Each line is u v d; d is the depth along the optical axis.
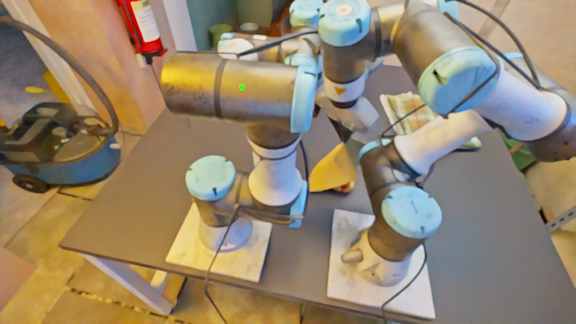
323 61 0.385
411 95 0.978
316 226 0.662
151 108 1.897
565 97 0.340
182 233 0.630
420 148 0.484
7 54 2.618
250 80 0.284
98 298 1.209
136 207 0.691
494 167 0.795
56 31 1.475
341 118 0.496
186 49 1.923
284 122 0.297
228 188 0.476
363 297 0.544
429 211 0.439
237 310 1.180
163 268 0.592
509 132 0.353
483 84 0.247
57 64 1.609
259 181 0.425
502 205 0.709
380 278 0.545
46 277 1.261
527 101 0.297
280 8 3.420
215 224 0.539
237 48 0.426
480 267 0.601
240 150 0.828
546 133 0.319
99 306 1.184
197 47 2.352
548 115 0.311
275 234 0.647
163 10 1.632
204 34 2.430
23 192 1.569
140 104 1.780
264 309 1.184
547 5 1.206
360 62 0.368
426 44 0.273
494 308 0.547
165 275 1.061
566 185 1.411
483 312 0.542
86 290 1.227
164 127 0.893
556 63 1.363
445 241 0.641
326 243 0.634
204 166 0.495
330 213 0.687
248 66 0.291
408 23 0.308
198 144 0.843
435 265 0.603
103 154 1.499
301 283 0.574
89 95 1.798
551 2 1.195
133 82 1.682
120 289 1.231
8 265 1.159
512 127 0.327
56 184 1.610
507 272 0.595
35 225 1.434
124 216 0.674
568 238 0.994
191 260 0.589
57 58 1.573
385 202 0.456
